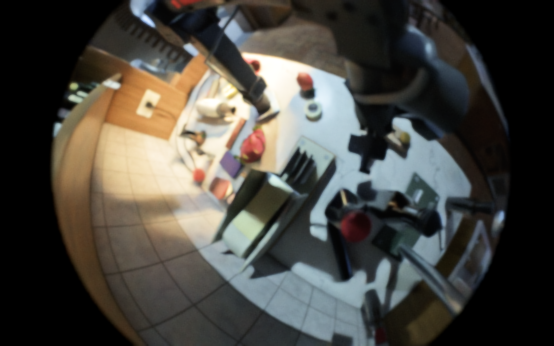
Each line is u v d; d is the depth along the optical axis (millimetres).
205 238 322
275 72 493
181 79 559
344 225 123
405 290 236
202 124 588
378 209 215
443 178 259
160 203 303
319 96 427
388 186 334
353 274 330
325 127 412
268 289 276
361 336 154
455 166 236
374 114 124
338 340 148
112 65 160
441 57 704
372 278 305
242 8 1285
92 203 98
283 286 309
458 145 726
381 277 295
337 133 399
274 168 450
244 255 276
